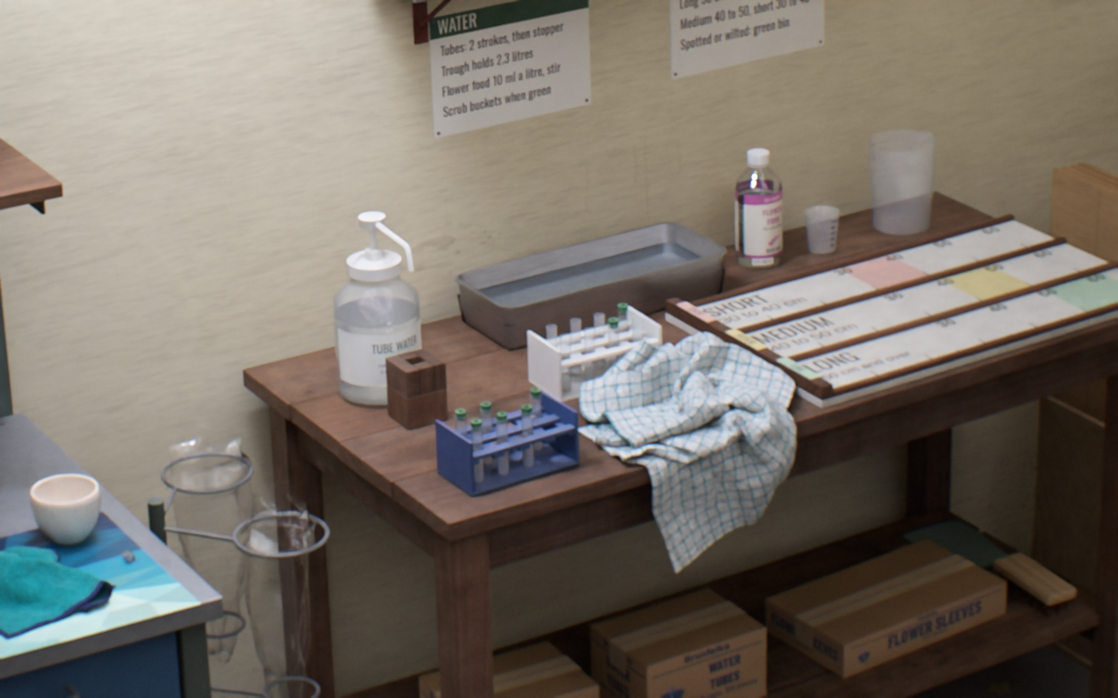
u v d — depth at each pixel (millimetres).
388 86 4420
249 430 4444
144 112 4238
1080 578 4947
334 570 4577
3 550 3702
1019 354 4278
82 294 4258
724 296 4509
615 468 3991
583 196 4633
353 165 4423
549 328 4418
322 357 4415
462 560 3924
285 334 4435
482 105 4504
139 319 4312
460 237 4542
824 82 4809
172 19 4225
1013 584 4728
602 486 3966
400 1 4396
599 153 4629
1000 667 4987
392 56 4411
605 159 4637
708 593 4525
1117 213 4782
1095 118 5119
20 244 4194
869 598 4596
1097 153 5141
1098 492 4867
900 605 4567
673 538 4032
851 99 4844
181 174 4290
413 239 4503
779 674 4502
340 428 4167
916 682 4446
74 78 4174
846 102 4841
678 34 4646
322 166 4398
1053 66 5042
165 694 3644
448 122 4482
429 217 4507
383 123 4430
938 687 4938
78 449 4314
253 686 4557
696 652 4357
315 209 4409
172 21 4226
